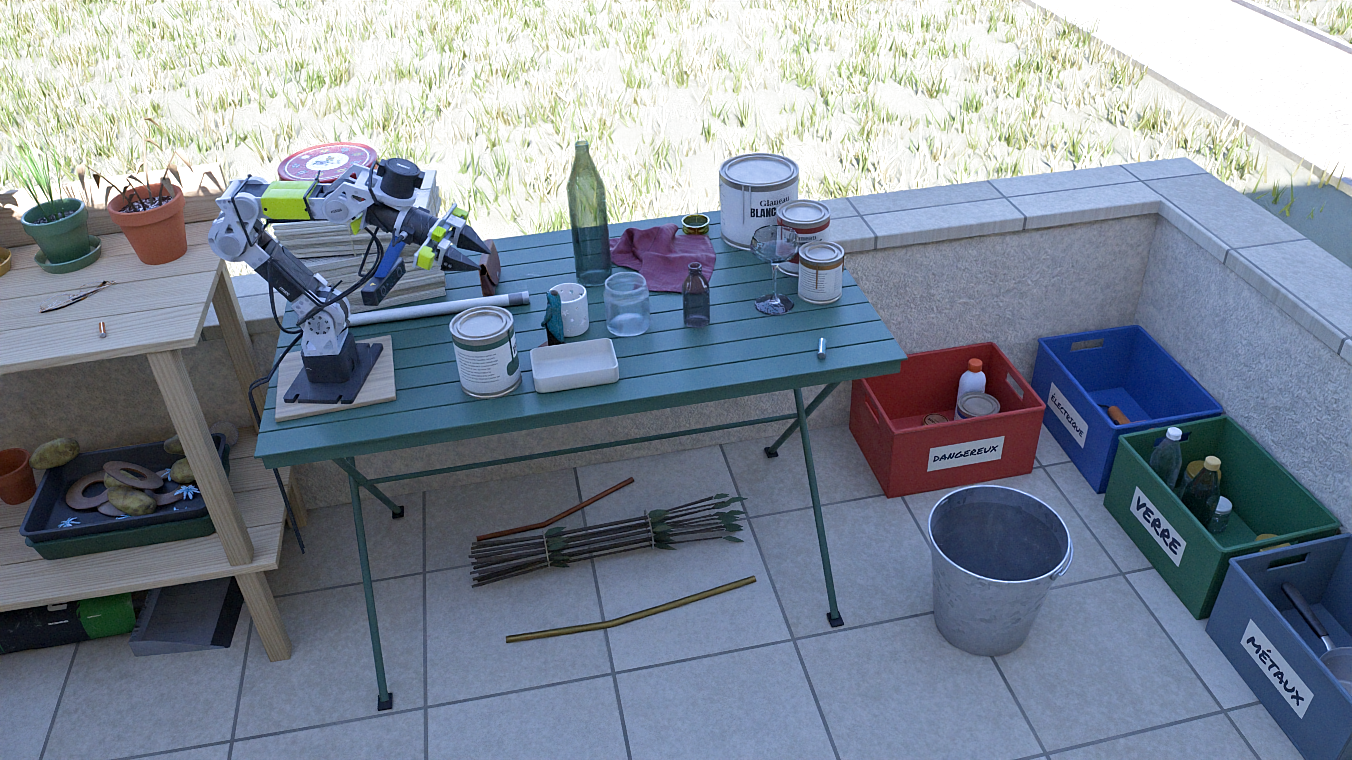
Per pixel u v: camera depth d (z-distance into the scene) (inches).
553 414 70.83
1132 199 104.96
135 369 92.65
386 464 104.24
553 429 106.05
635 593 94.59
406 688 86.57
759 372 73.26
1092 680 84.56
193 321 72.04
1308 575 86.65
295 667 88.71
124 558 83.54
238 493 89.84
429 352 76.90
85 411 93.93
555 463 108.57
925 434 99.72
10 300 75.68
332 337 70.67
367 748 81.78
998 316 109.69
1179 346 106.21
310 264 79.02
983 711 82.61
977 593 81.70
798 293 81.54
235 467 92.77
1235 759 77.76
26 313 73.98
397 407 71.39
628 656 88.65
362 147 81.05
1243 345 96.31
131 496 84.40
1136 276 110.53
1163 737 79.74
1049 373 109.46
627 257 87.42
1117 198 105.24
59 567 82.86
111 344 69.97
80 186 81.38
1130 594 92.03
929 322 108.24
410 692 86.22
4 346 70.32
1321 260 93.50
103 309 73.98
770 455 109.42
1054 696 83.46
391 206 65.78
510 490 106.85
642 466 109.24
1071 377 104.69
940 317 108.17
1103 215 104.38
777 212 82.72
